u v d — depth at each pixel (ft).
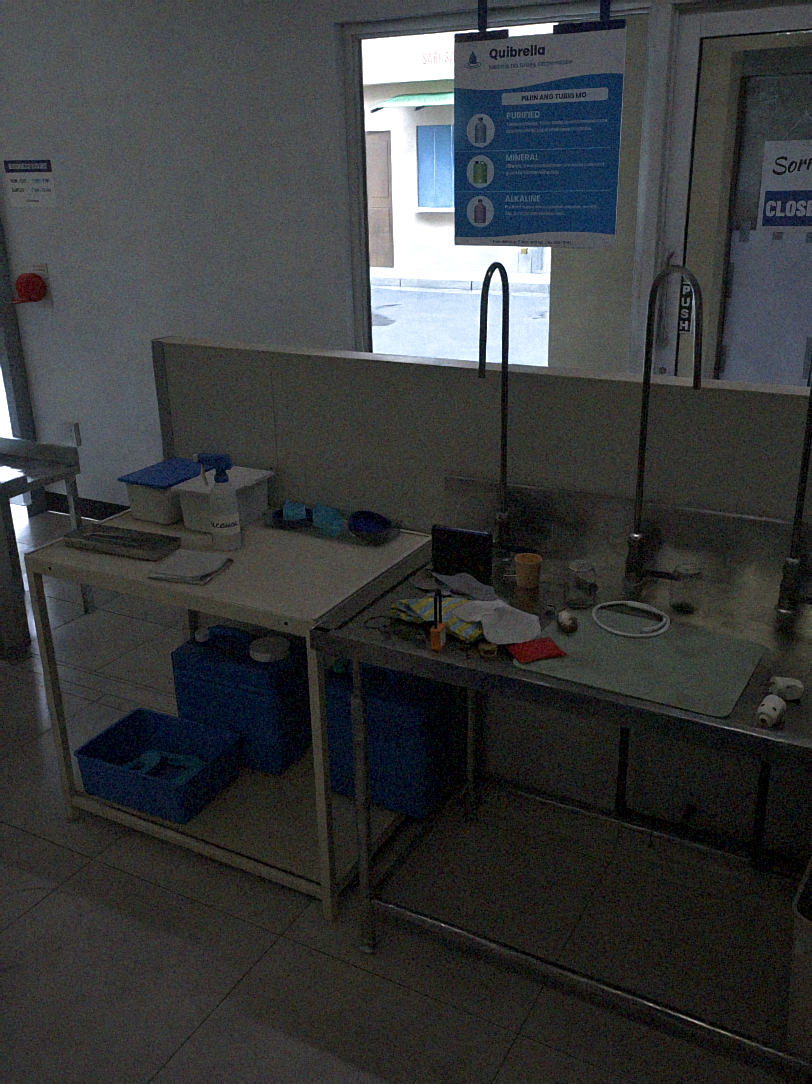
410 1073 6.545
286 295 13.533
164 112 13.546
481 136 11.379
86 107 14.152
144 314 14.855
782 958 7.405
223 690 9.120
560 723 8.460
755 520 7.013
